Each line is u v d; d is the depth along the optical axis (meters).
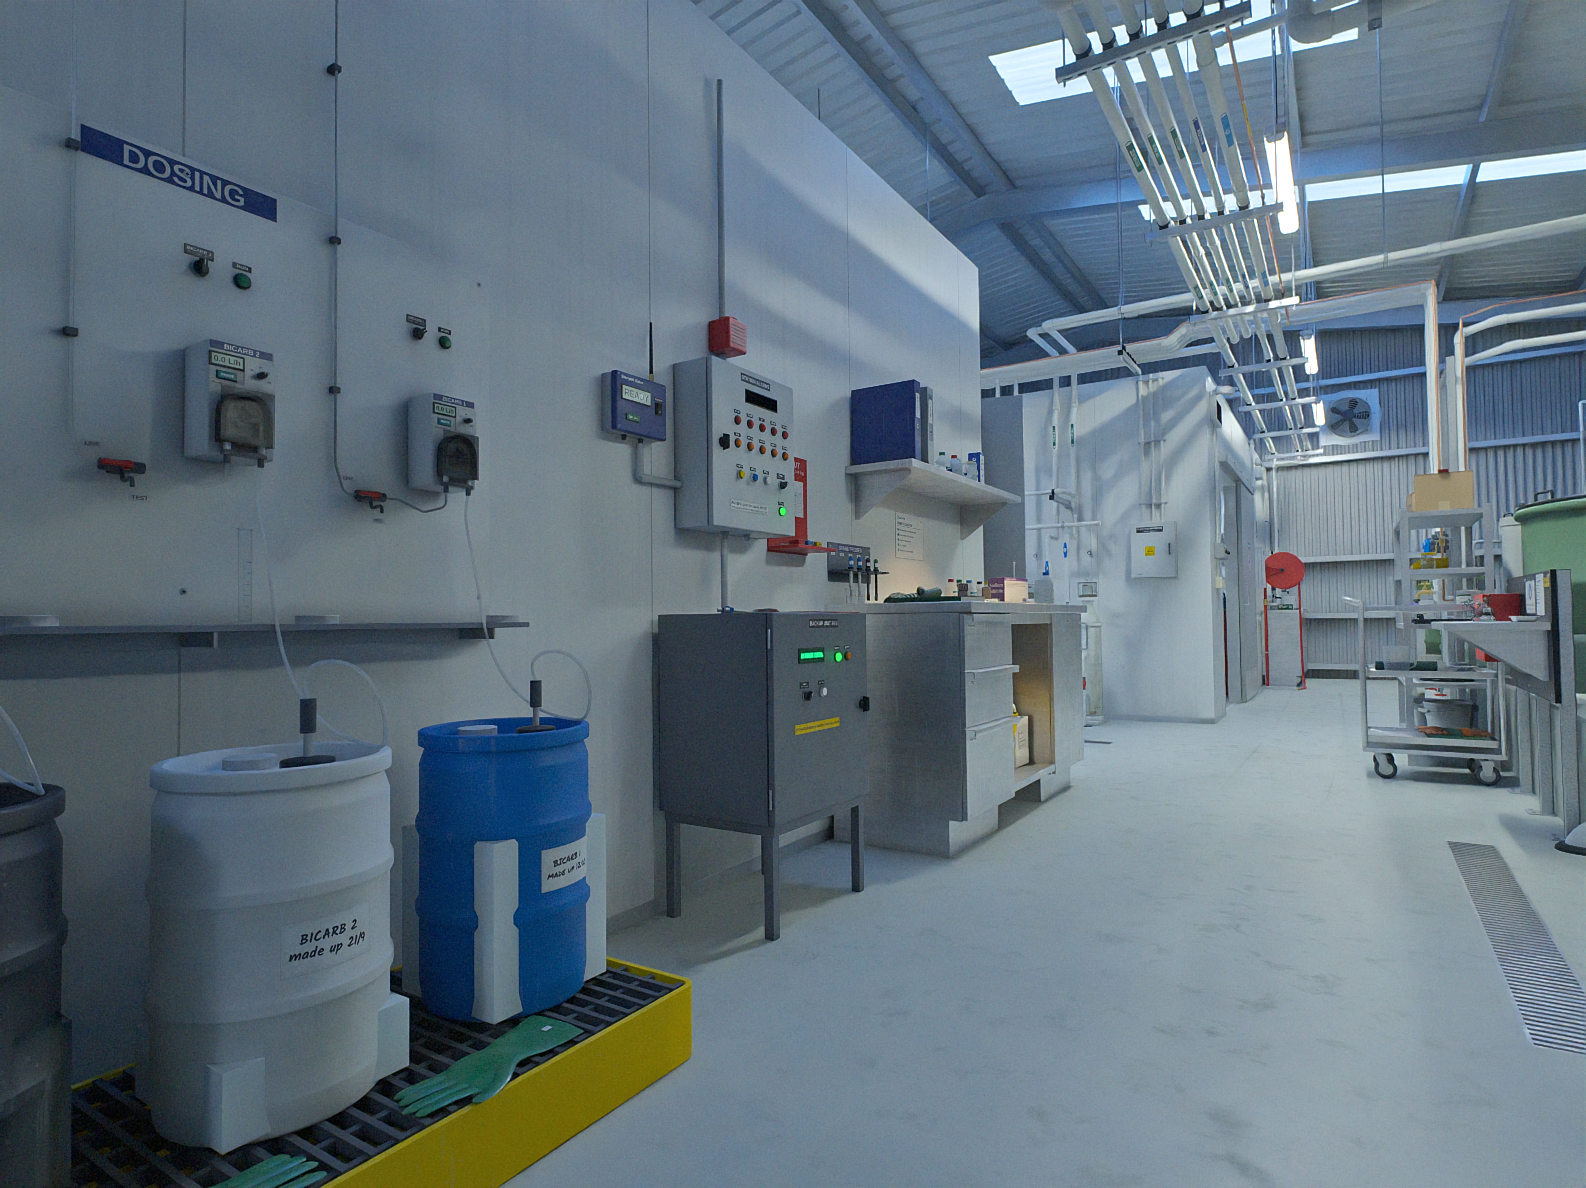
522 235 2.140
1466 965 2.048
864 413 3.491
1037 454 7.461
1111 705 7.092
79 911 1.365
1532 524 4.397
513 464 2.099
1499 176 7.688
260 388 1.515
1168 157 7.950
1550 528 4.249
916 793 3.097
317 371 1.692
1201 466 6.758
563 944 1.570
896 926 2.355
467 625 1.804
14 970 0.940
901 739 3.133
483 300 2.023
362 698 1.764
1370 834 3.278
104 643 1.391
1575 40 5.838
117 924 1.406
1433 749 4.314
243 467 1.573
